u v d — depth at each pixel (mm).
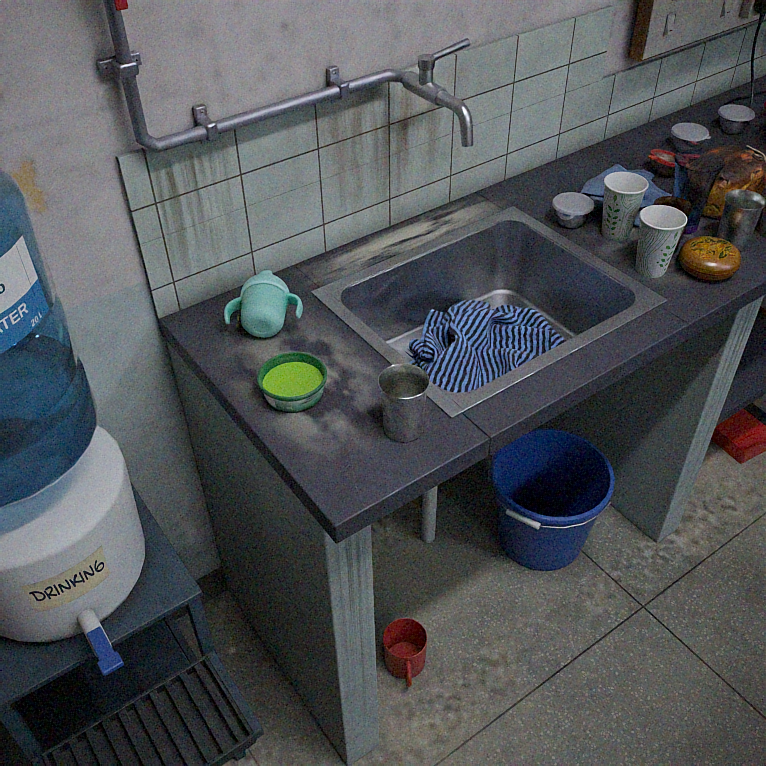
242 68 1257
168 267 1362
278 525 1333
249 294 1340
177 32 1168
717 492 2184
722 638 1871
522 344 1543
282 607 1560
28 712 1770
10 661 1205
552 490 2121
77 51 1102
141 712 1320
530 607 1938
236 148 1314
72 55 1101
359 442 1188
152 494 1652
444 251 1569
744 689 1782
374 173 1515
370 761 1682
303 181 1429
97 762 1281
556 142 1772
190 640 1889
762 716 1737
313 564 1256
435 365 1463
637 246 1466
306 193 1447
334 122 1399
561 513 2131
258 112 1271
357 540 1207
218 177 1324
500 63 1549
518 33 1547
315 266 1517
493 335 1561
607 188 1503
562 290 1594
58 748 1280
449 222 1621
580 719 1739
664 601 1944
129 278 1344
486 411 1231
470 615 1925
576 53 1656
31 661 1204
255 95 1296
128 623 1248
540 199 1680
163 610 1264
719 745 1694
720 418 1892
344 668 1413
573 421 2141
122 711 1322
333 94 1331
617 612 1925
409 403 1130
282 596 1522
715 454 2284
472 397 1249
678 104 1960
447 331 1550
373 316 1545
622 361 1309
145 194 1264
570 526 1825
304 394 1205
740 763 1667
